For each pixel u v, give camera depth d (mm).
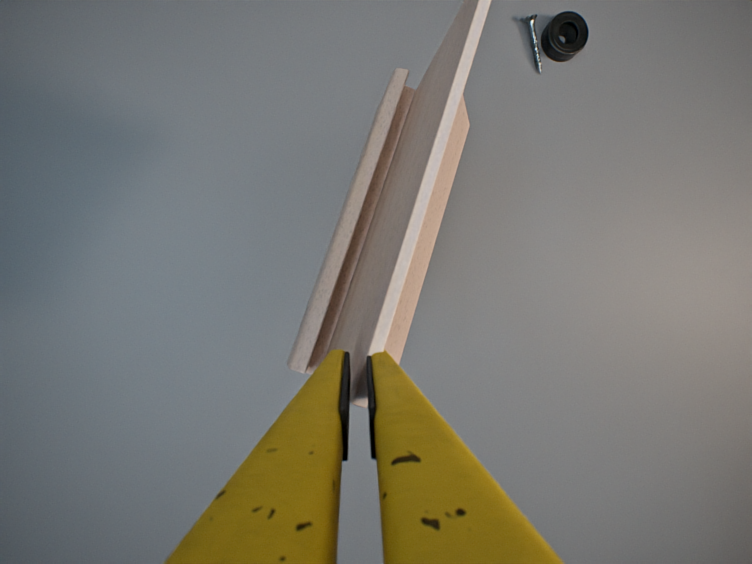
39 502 371
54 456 369
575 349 402
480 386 397
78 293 360
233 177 363
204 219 364
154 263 363
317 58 361
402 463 57
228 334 374
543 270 393
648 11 382
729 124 397
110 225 358
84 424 369
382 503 53
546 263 393
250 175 364
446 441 62
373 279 130
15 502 370
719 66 392
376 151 187
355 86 366
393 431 65
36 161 349
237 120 360
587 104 384
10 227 352
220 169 362
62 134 349
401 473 55
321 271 186
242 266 370
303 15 358
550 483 411
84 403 368
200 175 361
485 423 400
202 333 372
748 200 405
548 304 396
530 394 402
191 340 371
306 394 79
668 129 392
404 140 180
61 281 358
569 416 407
